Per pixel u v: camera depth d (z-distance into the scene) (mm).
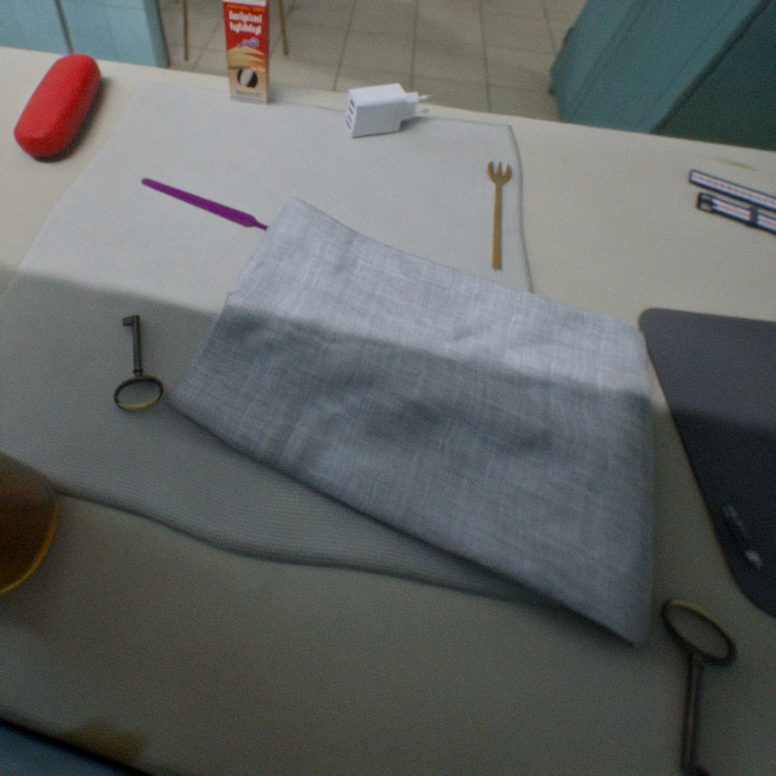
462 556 269
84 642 261
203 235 433
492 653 257
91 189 469
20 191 470
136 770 245
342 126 526
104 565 282
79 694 248
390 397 320
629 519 275
